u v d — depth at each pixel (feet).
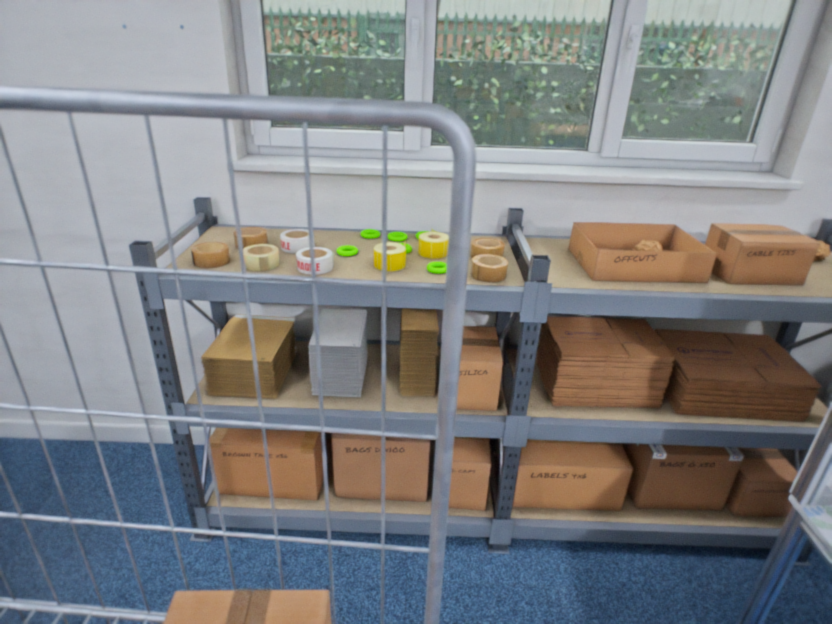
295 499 6.887
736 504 6.806
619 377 6.000
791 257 5.332
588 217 6.658
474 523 6.633
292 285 5.200
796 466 6.872
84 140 6.376
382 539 2.434
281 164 6.344
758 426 5.960
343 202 6.645
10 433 8.410
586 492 6.730
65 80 6.077
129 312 7.427
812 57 6.096
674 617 6.105
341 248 5.916
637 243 6.208
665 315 5.252
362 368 6.301
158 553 6.655
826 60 5.882
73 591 6.177
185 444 6.142
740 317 5.243
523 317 5.285
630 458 7.119
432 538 2.379
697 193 6.491
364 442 6.492
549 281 5.391
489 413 6.024
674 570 6.650
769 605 5.010
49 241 6.974
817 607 6.264
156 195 6.661
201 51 5.908
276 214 6.736
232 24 6.115
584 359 5.872
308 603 2.273
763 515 6.838
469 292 5.189
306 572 6.480
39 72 6.045
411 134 6.549
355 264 5.642
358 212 6.699
